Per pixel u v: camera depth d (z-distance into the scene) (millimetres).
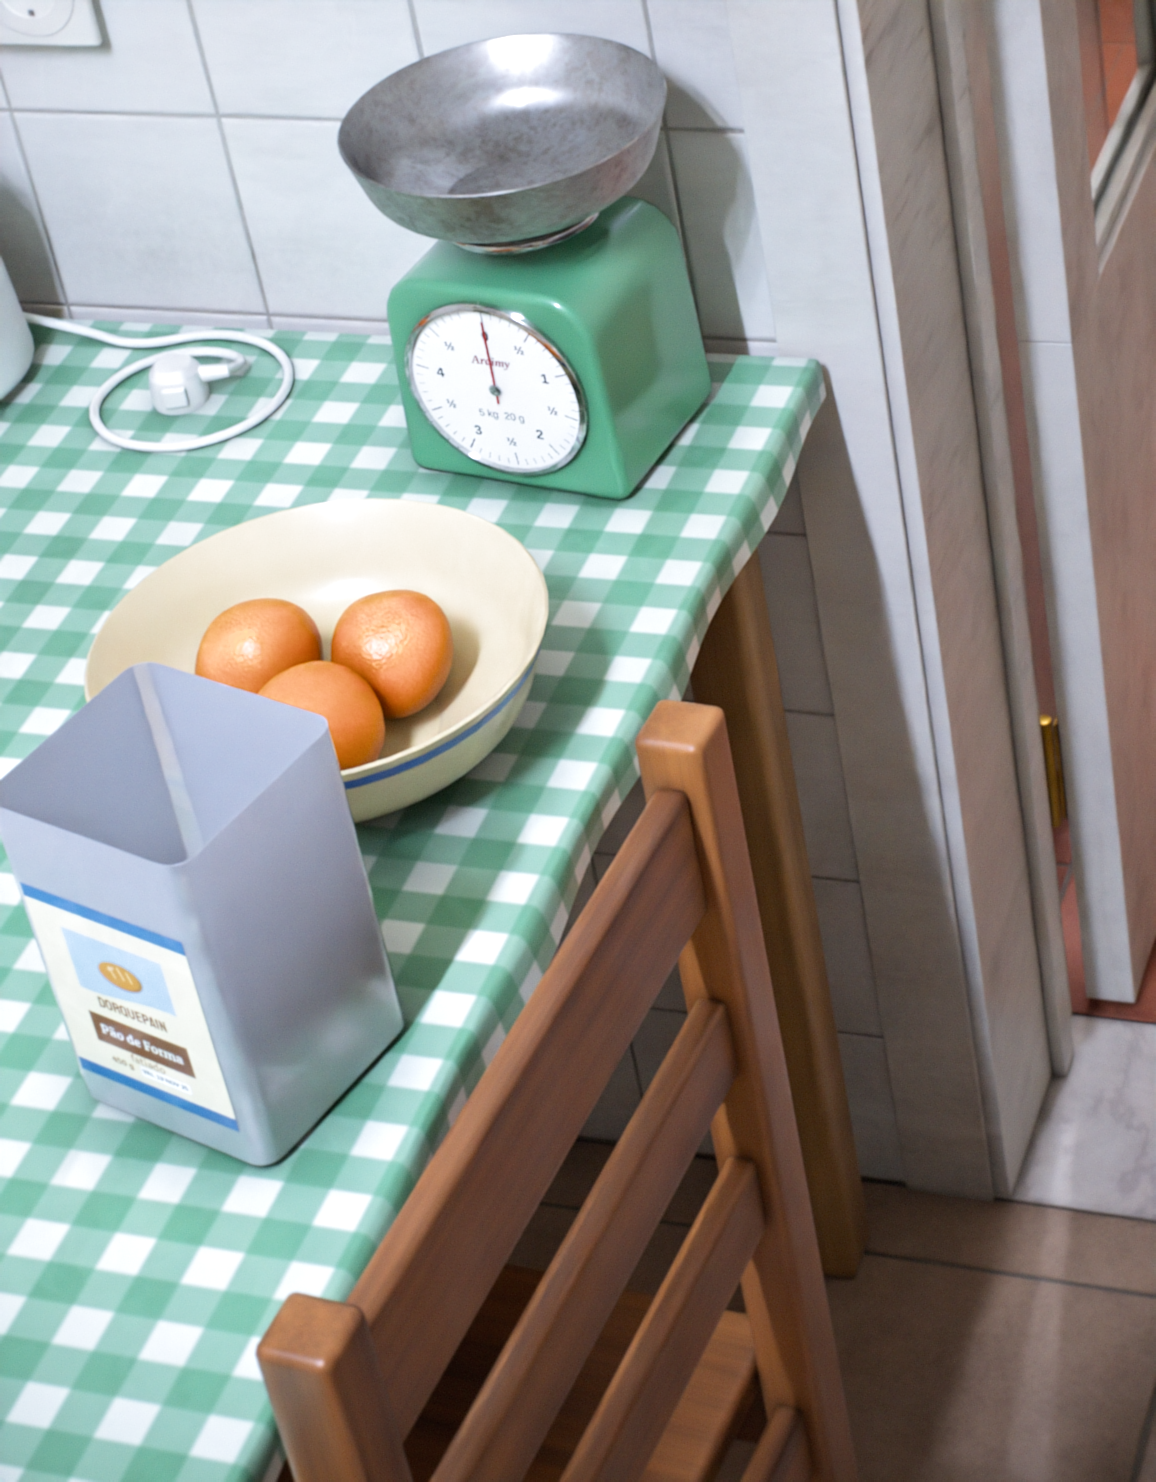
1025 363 2343
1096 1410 2364
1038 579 2784
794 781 2271
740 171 2071
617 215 2016
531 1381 1513
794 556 2237
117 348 2262
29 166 2260
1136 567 2560
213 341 2250
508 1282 1925
